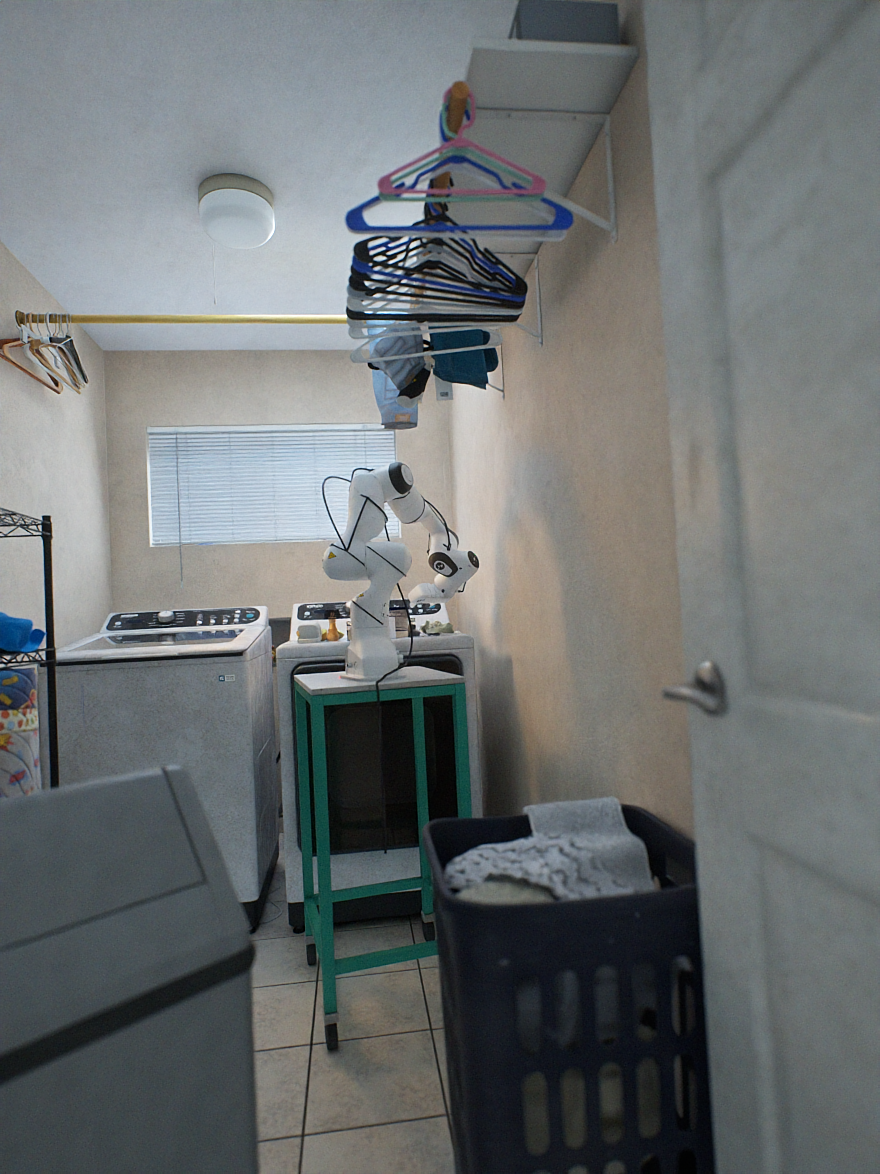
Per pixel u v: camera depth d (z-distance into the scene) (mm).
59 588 2775
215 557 3438
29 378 2593
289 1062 1642
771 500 709
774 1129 763
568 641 1756
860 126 571
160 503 3419
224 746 2316
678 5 840
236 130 1930
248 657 2352
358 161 2088
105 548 3323
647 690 1296
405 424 2699
